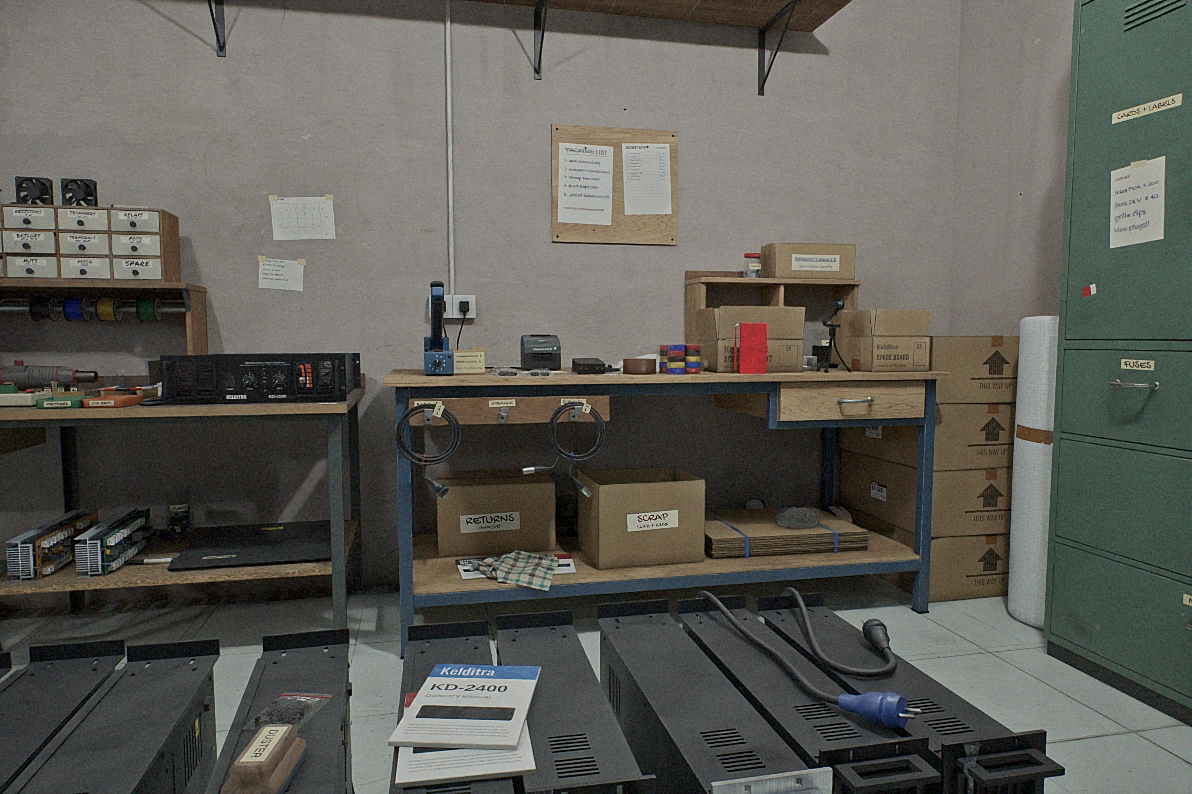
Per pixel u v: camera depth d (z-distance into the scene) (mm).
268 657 1208
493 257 3065
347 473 3010
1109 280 2140
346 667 1171
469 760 895
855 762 896
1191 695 1932
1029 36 3039
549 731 980
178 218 2731
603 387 2433
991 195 3257
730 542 2699
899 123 3398
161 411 2149
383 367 3007
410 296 3008
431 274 3018
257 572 2304
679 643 1262
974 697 2111
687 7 2993
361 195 2939
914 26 3376
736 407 2901
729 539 2697
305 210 2899
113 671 1174
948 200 3480
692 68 3177
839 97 3327
